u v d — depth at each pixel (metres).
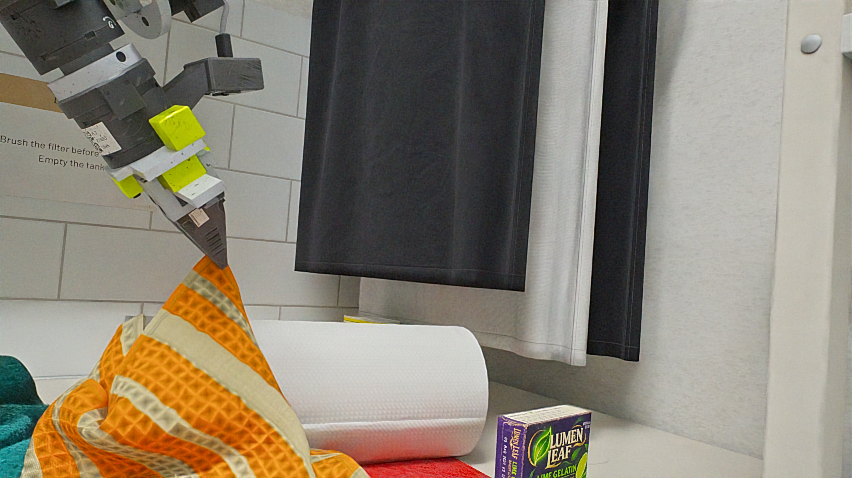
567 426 0.469
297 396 0.473
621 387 0.819
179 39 0.866
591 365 0.862
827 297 0.298
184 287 0.446
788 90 0.321
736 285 0.707
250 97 0.928
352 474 0.404
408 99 0.686
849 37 0.301
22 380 0.507
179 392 0.400
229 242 0.911
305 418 0.476
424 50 0.675
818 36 0.311
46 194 0.771
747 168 0.709
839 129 0.302
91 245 0.804
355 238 0.767
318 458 0.426
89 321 0.803
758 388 0.677
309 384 0.479
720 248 0.726
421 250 0.657
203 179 0.371
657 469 0.592
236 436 0.412
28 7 0.347
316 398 0.479
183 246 0.872
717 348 0.719
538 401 0.868
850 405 0.606
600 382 0.847
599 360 0.852
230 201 0.912
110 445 0.385
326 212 0.806
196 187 0.363
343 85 0.806
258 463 0.412
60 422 0.403
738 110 0.723
